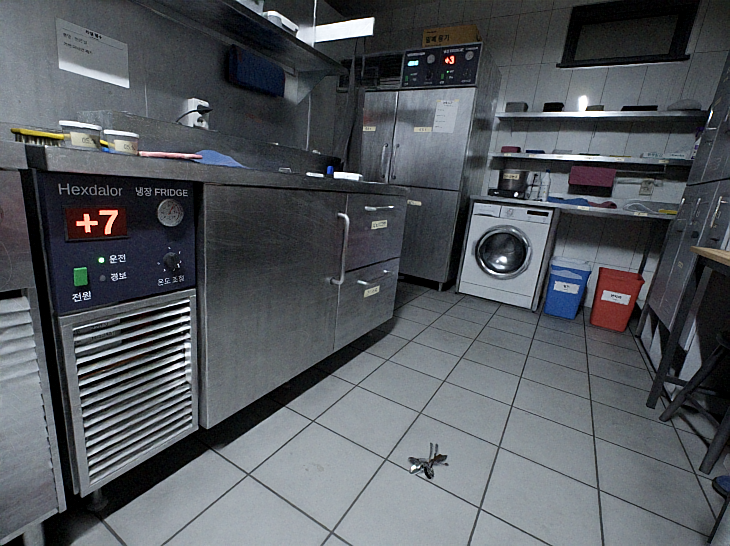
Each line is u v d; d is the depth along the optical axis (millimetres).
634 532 962
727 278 1449
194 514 886
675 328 1496
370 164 3096
